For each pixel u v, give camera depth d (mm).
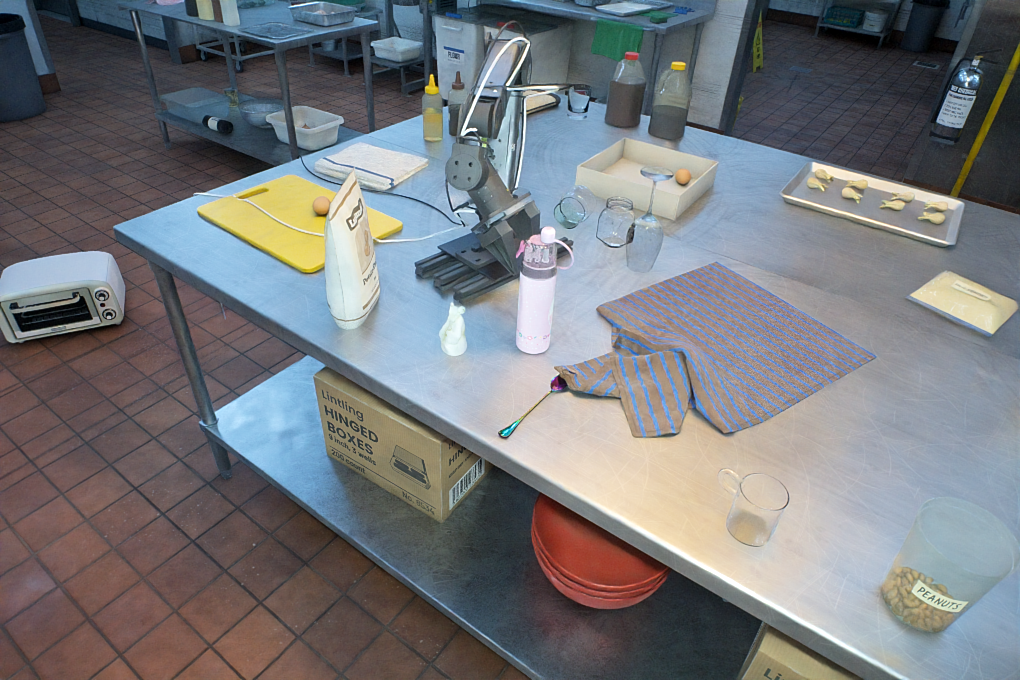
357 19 3575
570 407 1101
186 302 2882
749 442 1051
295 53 6414
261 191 1721
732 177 1941
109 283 2602
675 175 1866
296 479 1789
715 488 971
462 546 1640
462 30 4659
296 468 1821
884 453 1042
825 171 1947
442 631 1715
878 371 1214
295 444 1894
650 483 974
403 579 1570
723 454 1027
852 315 1365
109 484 2053
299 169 1855
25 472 2073
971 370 1229
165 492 2039
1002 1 3360
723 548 885
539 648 1434
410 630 1714
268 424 1954
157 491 2040
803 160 2085
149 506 1993
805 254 1573
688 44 4459
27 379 2431
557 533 1611
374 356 1189
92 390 2399
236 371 2522
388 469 1707
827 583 846
